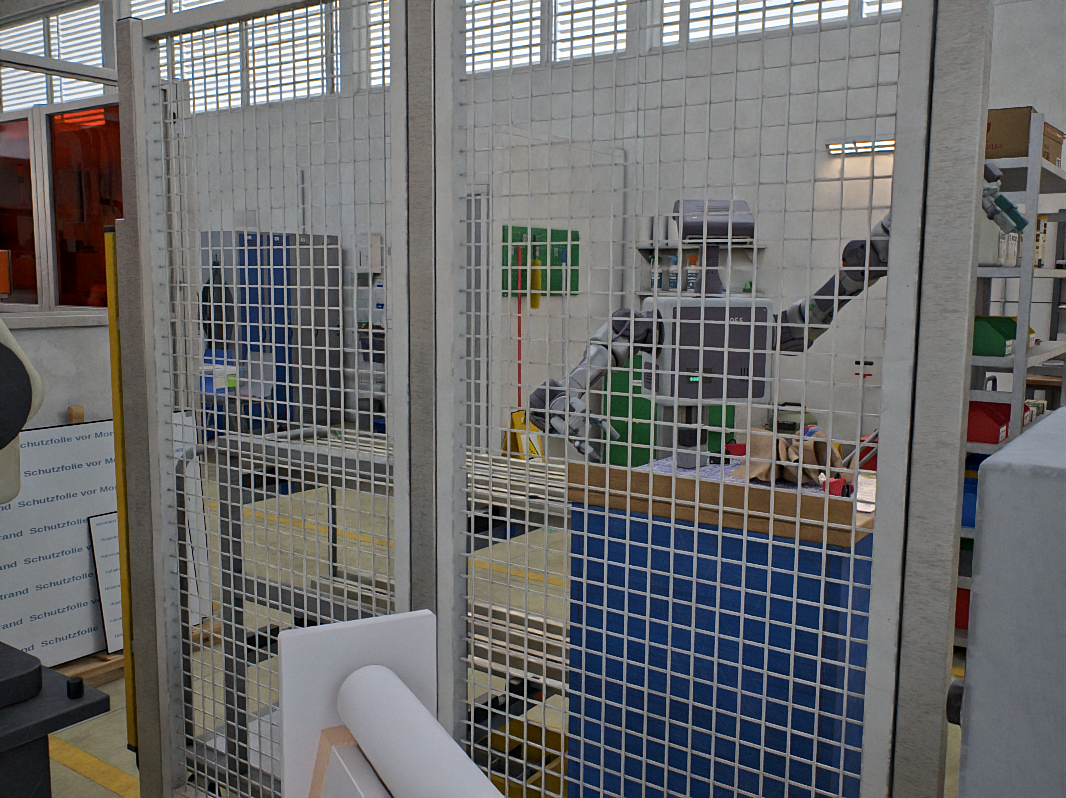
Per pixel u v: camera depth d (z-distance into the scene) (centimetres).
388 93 895.0
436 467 179.6
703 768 169.8
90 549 361.4
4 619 336.1
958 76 122.0
